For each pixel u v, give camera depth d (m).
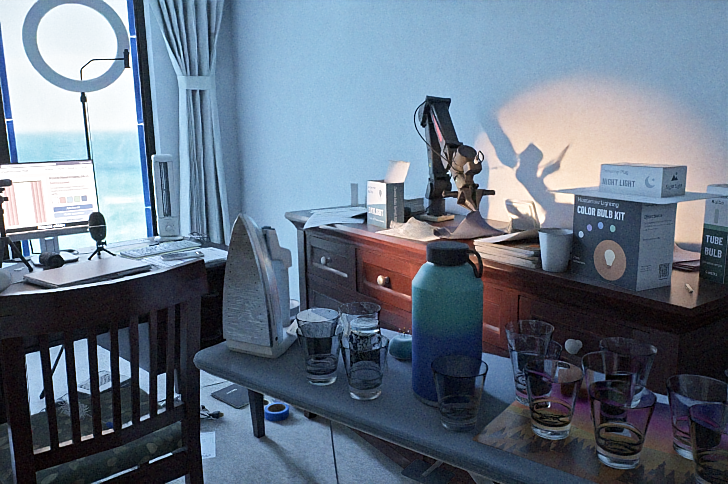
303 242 2.379
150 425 1.422
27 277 1.896
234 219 4.070
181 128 3.688
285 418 2.540
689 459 0.804
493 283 1.533
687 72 1.526
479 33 2.096
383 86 2.593
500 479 0.793
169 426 1.564
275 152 3.547
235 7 3.770
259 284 1.141
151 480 1.467
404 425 0.912
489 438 0.868
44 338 1.201
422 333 0.955
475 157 1.857
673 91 1.561
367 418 0.936
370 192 2.053
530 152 1.973
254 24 3.574
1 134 3.314
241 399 2.704
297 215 2.327
